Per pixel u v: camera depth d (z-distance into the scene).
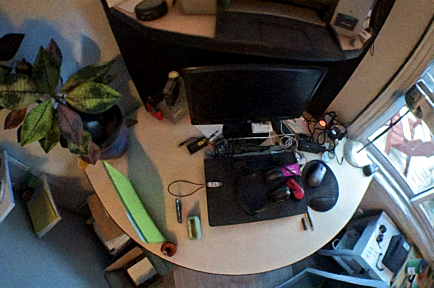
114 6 0.404
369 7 0.254
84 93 0.397
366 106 0.682
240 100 0.663
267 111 0.734
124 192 0.559
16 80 0.263
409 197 0.738
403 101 0.568
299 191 0.646
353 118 0.778
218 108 0.693
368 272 0.745
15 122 0.323
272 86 0.610
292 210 0.653
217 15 0.302
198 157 0.800
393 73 0.490
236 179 0.708
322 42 0.295
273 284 1.154
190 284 1.162
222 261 0.618
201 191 0.736
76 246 0.811
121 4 0.401
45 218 0.592
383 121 0.716
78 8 0.402
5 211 0.356
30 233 0.531
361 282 0.592
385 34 0.427
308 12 0.356
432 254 0.544
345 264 1.039
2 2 0.173
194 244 0.646
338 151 0.816
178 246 0.641
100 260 0.924
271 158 0.746
